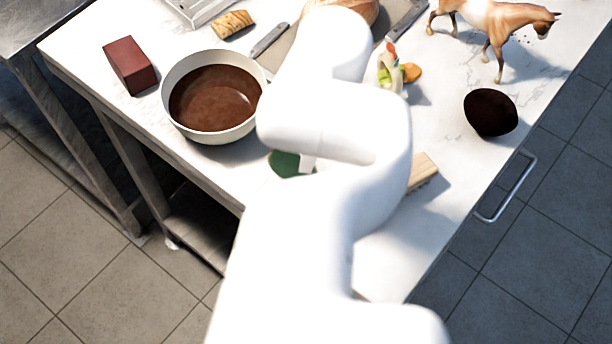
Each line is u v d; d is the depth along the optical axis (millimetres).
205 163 842
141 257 1716
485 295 1660
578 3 1004
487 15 837
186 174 894
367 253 773
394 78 846
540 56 944
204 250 1516
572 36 966
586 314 1632
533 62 938
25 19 983
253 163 842
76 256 1717
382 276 757
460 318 1626
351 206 399
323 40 517
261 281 324
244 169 837
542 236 1752
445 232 788
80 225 1767
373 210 421
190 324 1616
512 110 817
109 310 1636
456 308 1641
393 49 817
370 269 762
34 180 1845
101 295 1657
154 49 951
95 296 1656
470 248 1732
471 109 834
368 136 488
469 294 1661
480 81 918
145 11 993
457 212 804
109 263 1706
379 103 493
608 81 2048
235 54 865
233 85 901
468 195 817
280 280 323
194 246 1521
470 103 836
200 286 1672
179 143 859
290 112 486
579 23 981
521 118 883
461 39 962
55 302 1647
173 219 1560
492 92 826
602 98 2011
